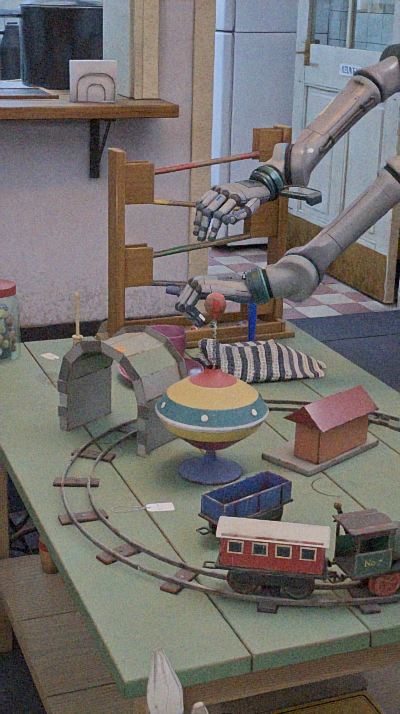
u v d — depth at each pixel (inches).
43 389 73.18
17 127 139.06
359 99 79.77
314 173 204.79
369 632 46.52
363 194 71.33
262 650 44.97
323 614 47.69
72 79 135.18
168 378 64.15
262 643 45.45
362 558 46.88
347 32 188.42
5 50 200.08
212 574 50.01
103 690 68.14
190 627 46.44
